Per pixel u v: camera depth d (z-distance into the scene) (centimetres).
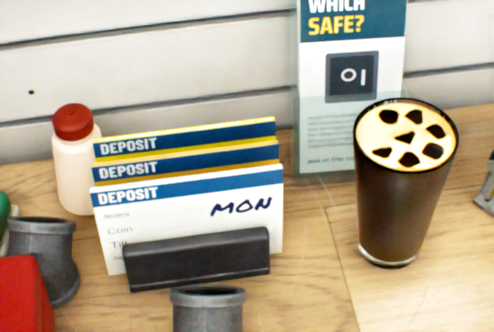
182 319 70.3
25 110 88.9
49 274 75.8
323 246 83.3
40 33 82.6
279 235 79.7
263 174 73.7
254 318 77.6
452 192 87.7
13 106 88.3
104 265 82.2
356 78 83.1
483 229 84.1
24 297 68.8
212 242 76.9
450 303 78.1
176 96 90.8
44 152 93.4
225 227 77.8
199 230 77.5
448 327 76.2
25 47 83.6
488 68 95.1
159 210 74.9
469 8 88.6
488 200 86.6
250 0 83.9
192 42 86.3
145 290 79.8
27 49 83.6
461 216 85.4
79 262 82.5
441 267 81.0
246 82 91.0
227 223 77.4
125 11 82.5
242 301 71.2
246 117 94.4
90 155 82.3
